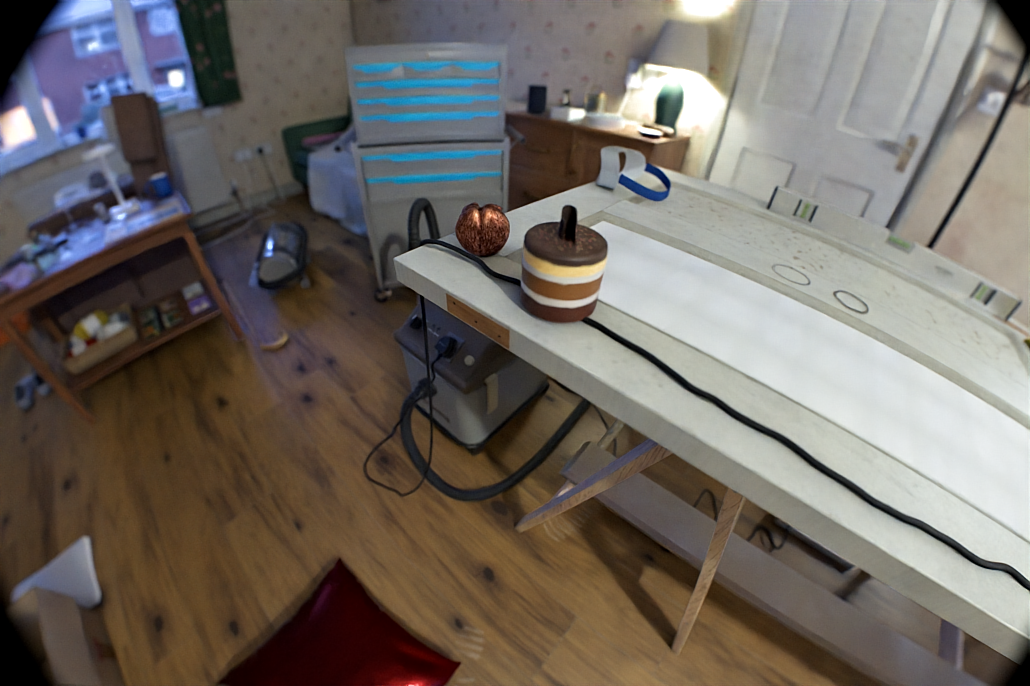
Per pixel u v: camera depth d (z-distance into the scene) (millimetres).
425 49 1107
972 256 971
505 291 408
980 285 506
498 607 813
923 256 568
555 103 1865
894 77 898
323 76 2569
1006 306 481
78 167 1481
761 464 255
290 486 997
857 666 498
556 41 1656
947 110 825
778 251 592
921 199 1028
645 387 310
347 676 587
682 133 1540
